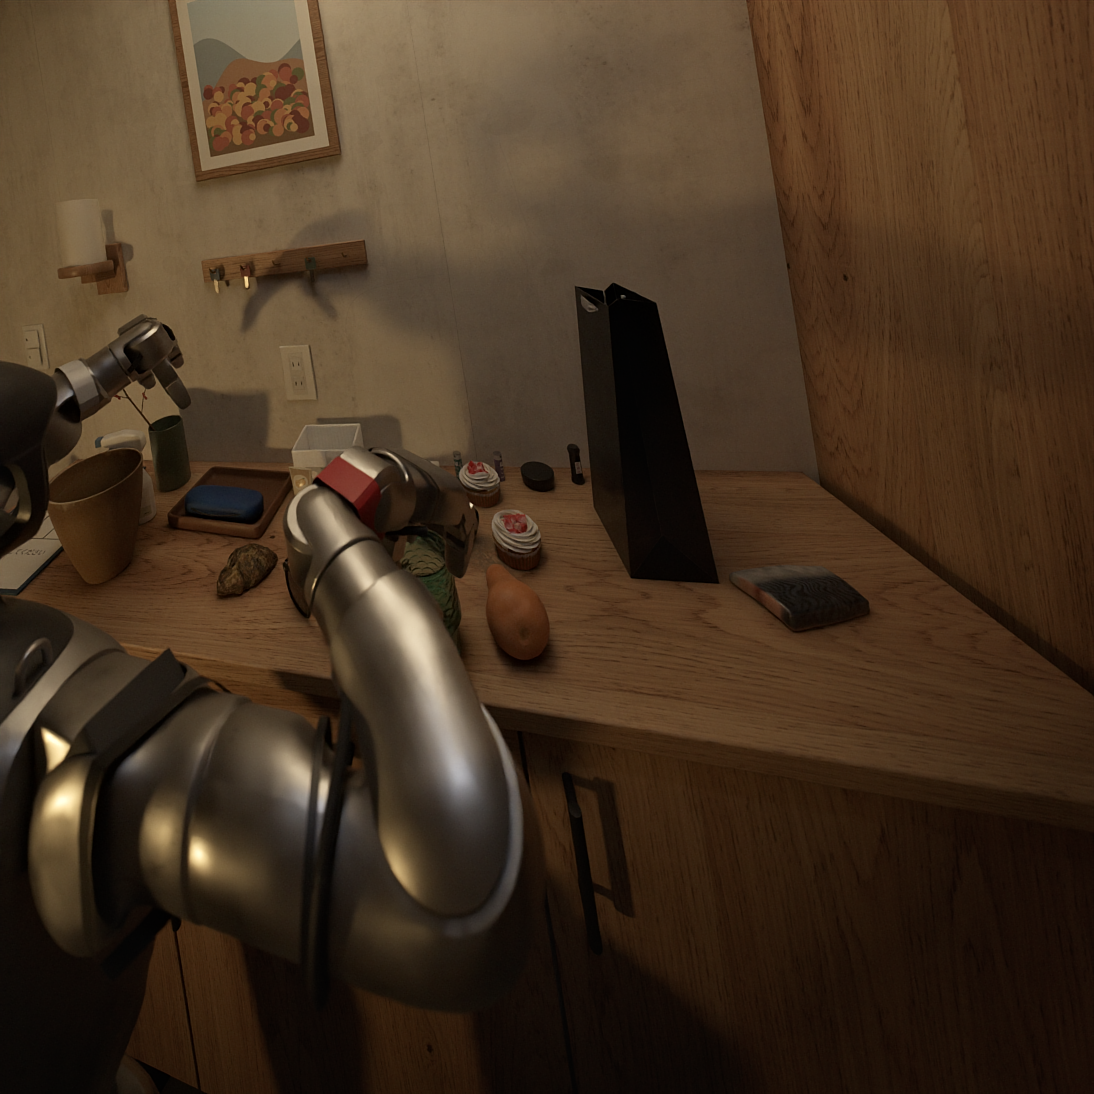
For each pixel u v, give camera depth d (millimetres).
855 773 357
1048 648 419
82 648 278
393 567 263
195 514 770
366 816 179
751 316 689
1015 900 344
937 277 466
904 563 512
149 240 998
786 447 684
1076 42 342
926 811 357
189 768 204
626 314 565
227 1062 565
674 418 532
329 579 258
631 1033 427
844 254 572
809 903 382
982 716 373
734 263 692
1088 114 341
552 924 444
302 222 892
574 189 751
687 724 397
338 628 233
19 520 299
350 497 306
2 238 1123
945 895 356
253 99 893
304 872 170
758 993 396
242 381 947
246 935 172
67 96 1045
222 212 942
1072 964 337
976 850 349
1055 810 324
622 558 569
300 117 866
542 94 758
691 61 696
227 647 537
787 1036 391
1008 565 441
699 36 692
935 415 489
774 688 414
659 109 711
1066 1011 339
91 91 1024
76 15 1027
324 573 262
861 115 521
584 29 736
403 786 176
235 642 542
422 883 158
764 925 392
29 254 1100
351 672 216
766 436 691
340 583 252
